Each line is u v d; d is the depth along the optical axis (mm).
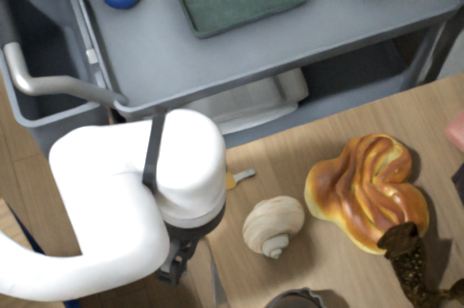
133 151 779
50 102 1572
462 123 1126
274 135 1150
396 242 1025
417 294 1029
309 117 1588
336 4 1287
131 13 1283
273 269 1088
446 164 1136
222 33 1271
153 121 779
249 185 1127
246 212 1114
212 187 801
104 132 779
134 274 757
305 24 1275
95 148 771
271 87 1549
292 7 1274
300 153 1142
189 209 829
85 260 717
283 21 1277
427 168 1134
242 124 1567
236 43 1265
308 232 1105
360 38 1240
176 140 775
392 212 1062
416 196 1074
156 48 1263
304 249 1097
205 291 1948
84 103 1571
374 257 1093
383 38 1272
